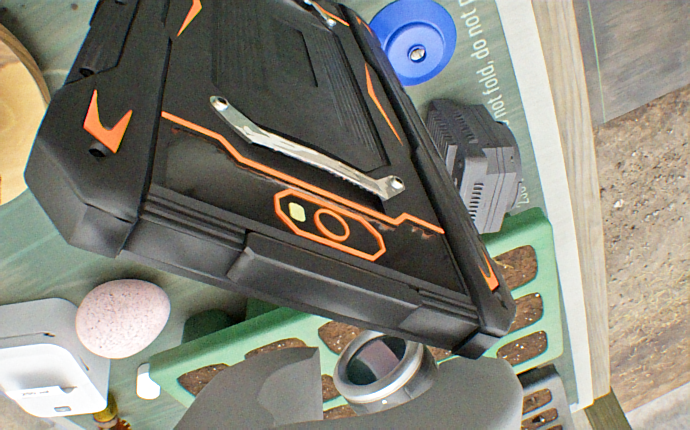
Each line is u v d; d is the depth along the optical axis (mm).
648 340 2438
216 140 132
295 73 189
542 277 416
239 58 174
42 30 285
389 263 139
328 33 252
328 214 137
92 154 102
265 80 171
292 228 125
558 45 385
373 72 246
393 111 223
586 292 610
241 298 464
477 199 328
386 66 264
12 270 399
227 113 141
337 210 141
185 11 176
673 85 1421
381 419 127
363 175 158
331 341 425
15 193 317
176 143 123
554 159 426
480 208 337
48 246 390
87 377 428
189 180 116
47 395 408
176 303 455
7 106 278
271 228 121
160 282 435
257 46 188
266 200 127
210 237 109
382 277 131
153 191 107
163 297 407
